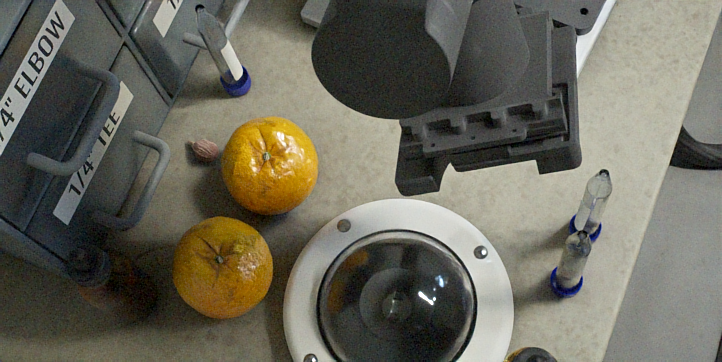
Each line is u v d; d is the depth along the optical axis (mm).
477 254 704
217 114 783
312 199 751
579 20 750
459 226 713
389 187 748
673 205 1640
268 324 723
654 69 757
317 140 766
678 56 758
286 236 743
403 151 507
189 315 731
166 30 730
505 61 489
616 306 701
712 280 1593
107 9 648
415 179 512
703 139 1672
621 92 753
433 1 397
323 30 401
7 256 761
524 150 489
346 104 428
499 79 492
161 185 768
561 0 757
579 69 749
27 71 582
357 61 409
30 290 750
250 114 780
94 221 722
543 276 713
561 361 692
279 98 782
